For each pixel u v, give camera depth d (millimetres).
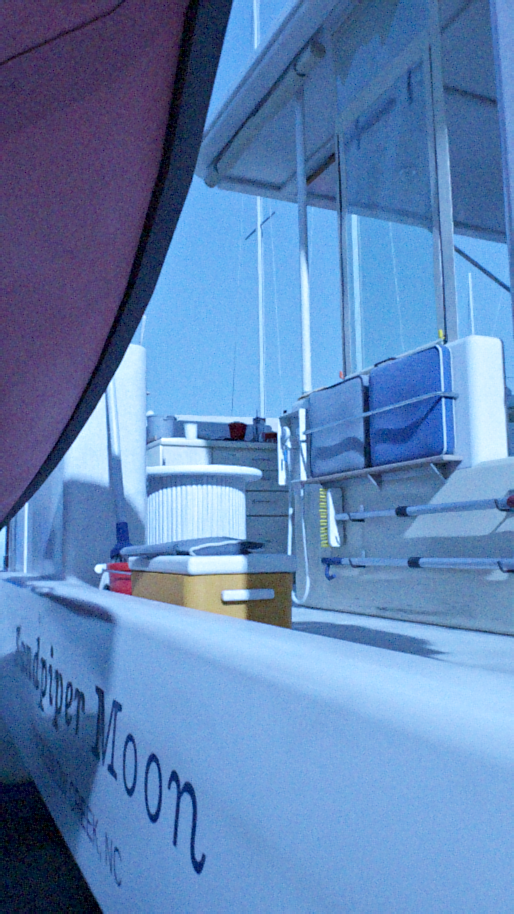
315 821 514
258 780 600
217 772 680
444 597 2109
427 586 2181
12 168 345
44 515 2293
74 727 1276
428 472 2199
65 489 2007
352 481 2581
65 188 388
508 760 353
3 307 441
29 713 1763
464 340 2074
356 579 2533
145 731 892
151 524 2659
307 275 3082
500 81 533
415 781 415
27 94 313
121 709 991
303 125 3164
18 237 393
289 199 4334
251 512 4538
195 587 1184
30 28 289
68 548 1982
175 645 804
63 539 1994
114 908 998
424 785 407
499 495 1925
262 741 597
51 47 303
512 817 346
